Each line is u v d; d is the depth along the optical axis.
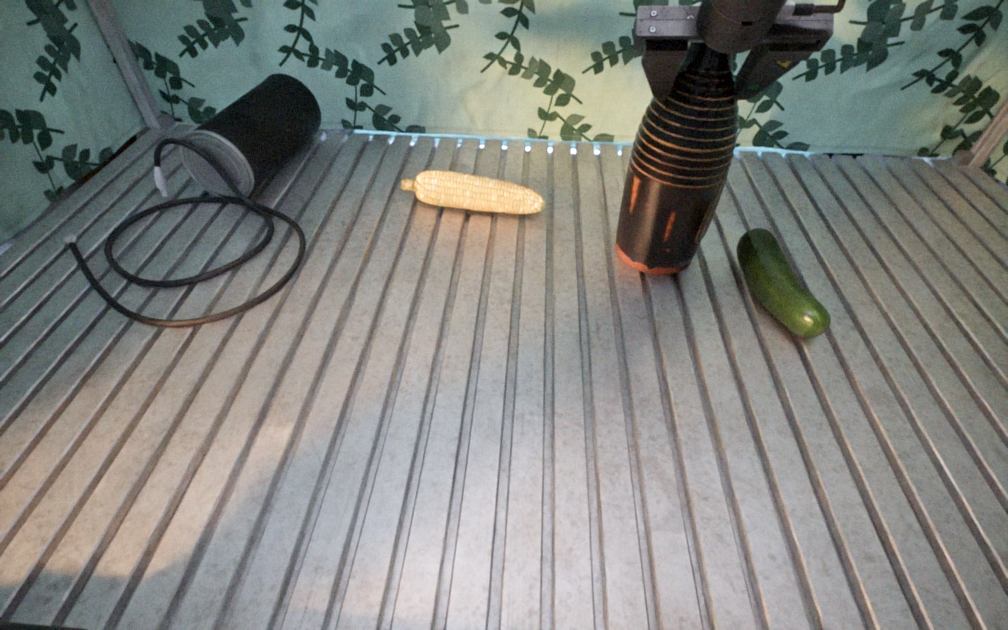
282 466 0.454
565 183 0.774
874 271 0.639
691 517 0.426
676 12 0.422
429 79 0.816
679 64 0.457
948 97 0.776
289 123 0.757
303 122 0.786
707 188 0.543
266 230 0.683
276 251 0.657
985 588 0.384
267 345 0.542
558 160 0.821
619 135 0.857
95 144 0.783
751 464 0.453
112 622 0.368
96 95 0.784
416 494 0.431
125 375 0.518
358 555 0.395
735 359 0.540
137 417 0.485
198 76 0.838
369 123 0.878
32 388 0.501
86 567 0.390
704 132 0.503
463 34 0.767
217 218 0.700
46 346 0.538
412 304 0.591
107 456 0.452
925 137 0.820
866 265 0.647
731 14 0.374
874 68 0.756
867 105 0.794
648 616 0.379
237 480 0.450
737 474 0.446
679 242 0.590
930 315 0.586
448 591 0.389
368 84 0.830
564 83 0.801
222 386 0.505
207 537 0.413
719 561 0.395
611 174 0.793
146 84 0.845
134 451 0.454
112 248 0.652
